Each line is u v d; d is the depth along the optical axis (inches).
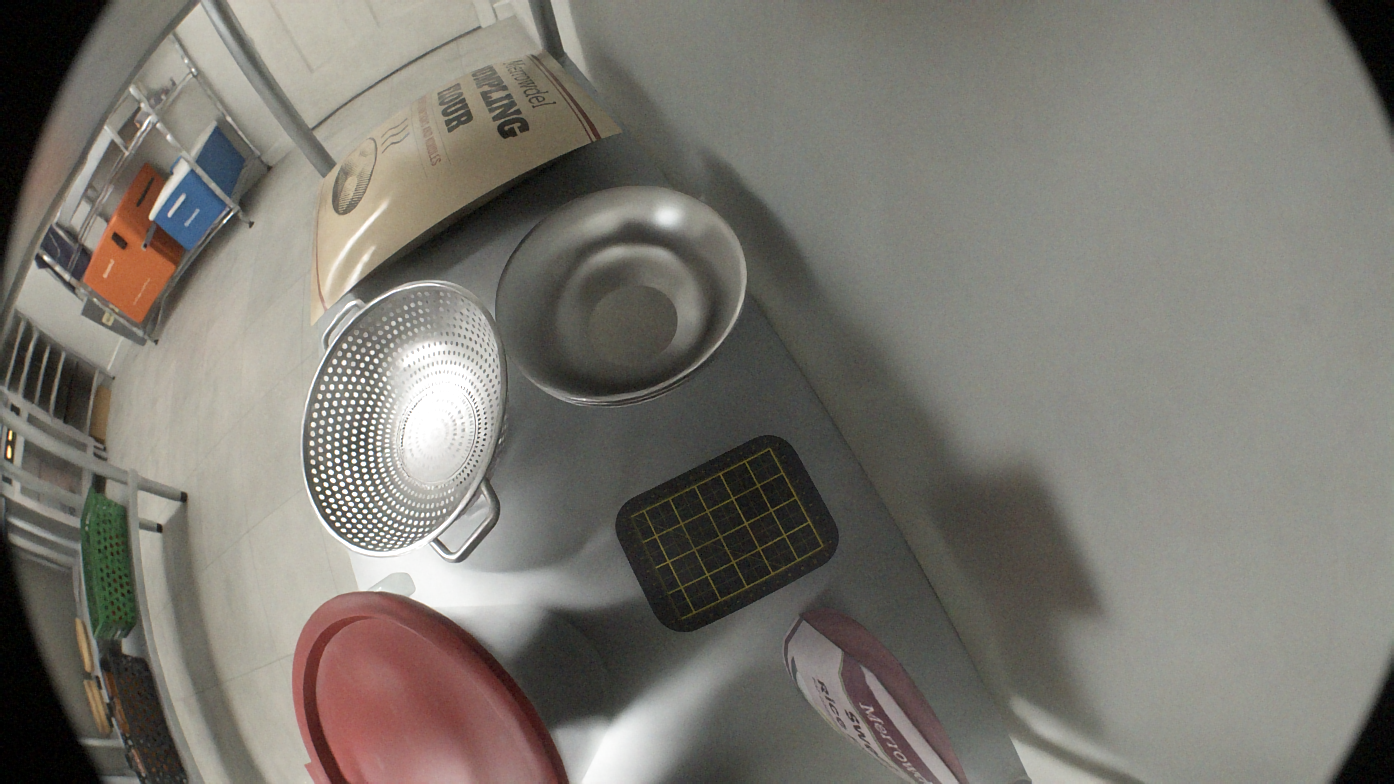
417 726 6.26
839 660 8.06
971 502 12.42
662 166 25.42
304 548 23.05
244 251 34.95
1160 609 5.64
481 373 16.29
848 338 15.51
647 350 16.78
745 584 14.42
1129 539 6.45
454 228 20.19
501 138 16.91
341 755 5.66
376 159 16.23
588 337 17.01
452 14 43.65
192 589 20.06
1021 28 4.10
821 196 12.40
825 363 18.47
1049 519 9.04
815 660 9.46
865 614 14.01
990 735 11.88
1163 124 2.98
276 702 17.93
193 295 33.70
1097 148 4.27
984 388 9.81
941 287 9.67
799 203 13.78
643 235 17.05
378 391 17.11
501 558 14.77
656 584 14.45
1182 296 3.97
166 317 33.19
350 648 6.78
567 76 20.67
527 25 43.00
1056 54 3.89
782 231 15.99
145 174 17.84
